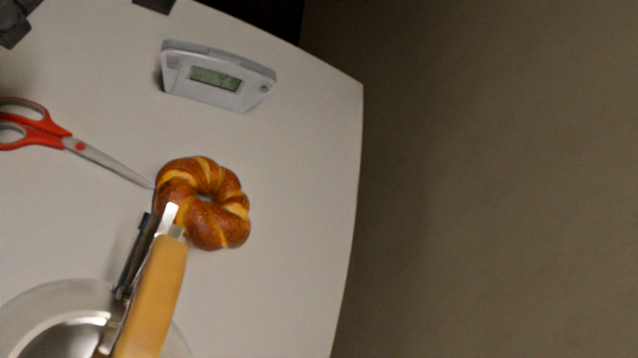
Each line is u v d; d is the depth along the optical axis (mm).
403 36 564
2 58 479
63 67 474
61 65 475
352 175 436
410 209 446
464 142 351
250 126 452
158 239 165
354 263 558
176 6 519
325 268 399
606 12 138
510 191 261
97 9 511
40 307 260
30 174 427
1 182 424
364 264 527
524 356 203
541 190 218
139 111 454
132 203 417
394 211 486
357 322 491
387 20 649
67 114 451
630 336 113
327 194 426
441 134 405
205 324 381
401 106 534
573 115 183
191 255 401
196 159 401
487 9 314
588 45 161
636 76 118
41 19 503
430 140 430
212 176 394
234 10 1566
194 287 391
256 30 510
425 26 484
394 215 484
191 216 378
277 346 374
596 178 157
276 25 1550
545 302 194
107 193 421
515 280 235
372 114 642
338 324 540
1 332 259
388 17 646
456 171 360
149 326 139
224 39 499
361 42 782
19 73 471
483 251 287
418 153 456
